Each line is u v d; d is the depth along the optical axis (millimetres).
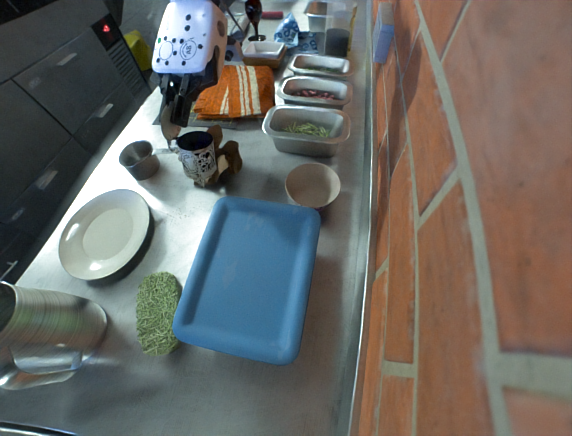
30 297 269
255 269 322
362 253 387
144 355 358
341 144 562
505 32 109
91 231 458
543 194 79
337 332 376
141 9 3362
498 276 96
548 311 71
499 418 84
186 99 331
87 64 1321
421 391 139
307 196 484
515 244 89
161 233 461
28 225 1162
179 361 355
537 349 73
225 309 298
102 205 481
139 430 309
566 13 82
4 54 1008
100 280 416
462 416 99
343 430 272
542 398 69
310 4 851
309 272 315
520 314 81
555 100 79
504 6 113
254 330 287
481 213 116
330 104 535
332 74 593
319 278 418
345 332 376
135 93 1747
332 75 594
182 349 364
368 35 748
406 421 150
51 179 1212
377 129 472
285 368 353
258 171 527
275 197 495
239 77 647
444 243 150
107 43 1415
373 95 526
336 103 534
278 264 325
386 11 416
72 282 414
